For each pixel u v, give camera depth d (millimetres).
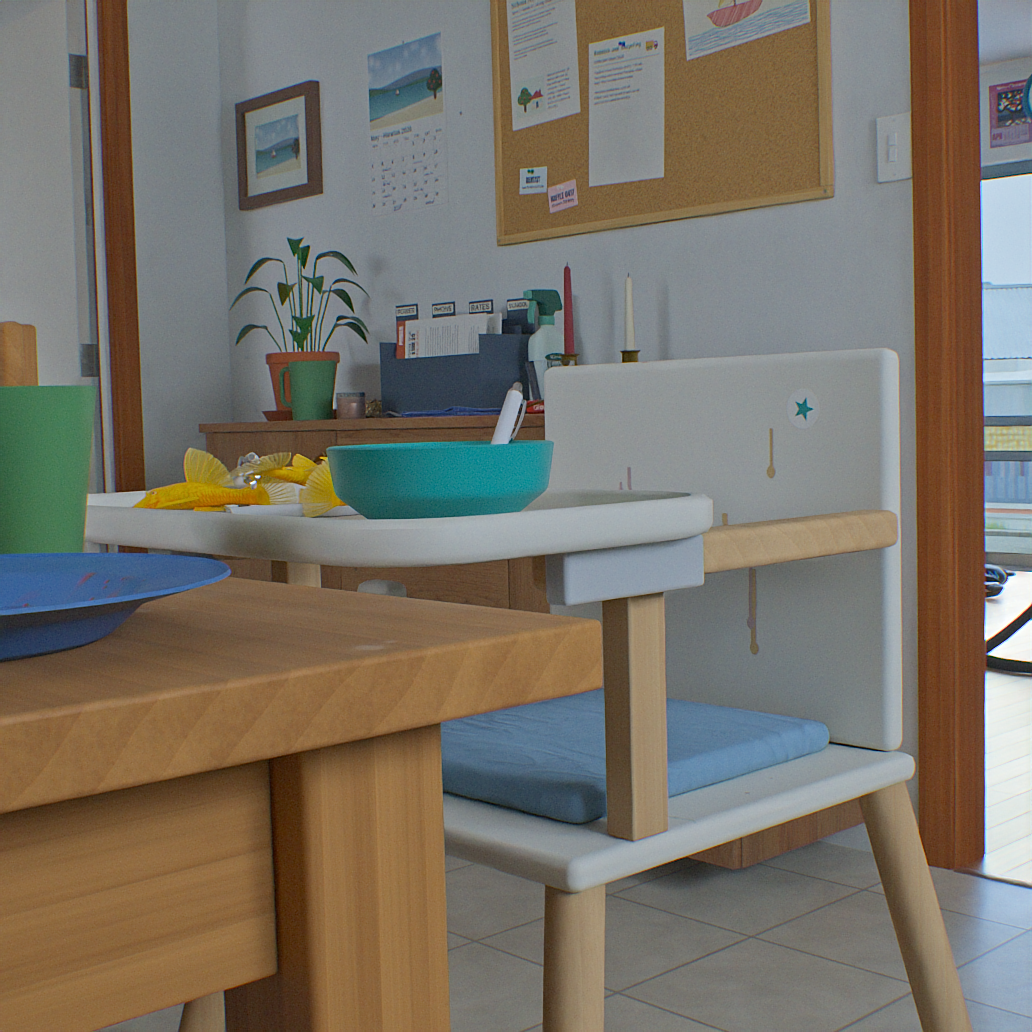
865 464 1021
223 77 4150
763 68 2778
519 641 490
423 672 462
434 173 3507
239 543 750
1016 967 2136
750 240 2844
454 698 471
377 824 502
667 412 1150
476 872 2670
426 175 3529
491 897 2529
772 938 2291
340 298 3669
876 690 1026
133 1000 462
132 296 3988
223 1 4127
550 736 1012
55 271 4093
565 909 808
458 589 2875
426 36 3496
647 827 839
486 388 3108
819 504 1051
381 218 3663
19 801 373
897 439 1014
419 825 515
